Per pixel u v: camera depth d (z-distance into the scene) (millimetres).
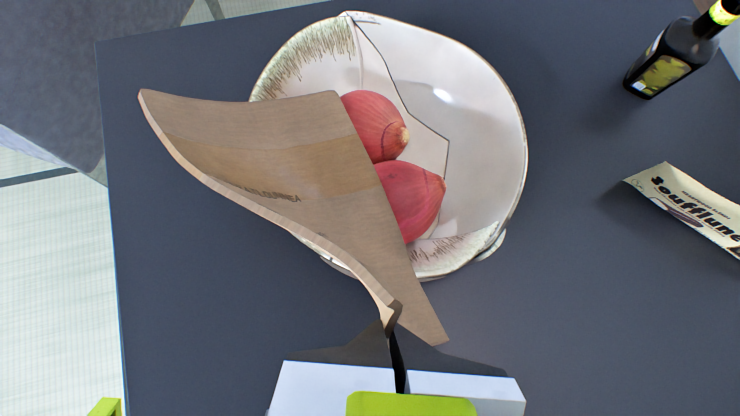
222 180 221
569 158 416
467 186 376
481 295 370
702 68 458
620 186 410
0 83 709
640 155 422
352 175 303
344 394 127
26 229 1244
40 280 1203
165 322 348
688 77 454
